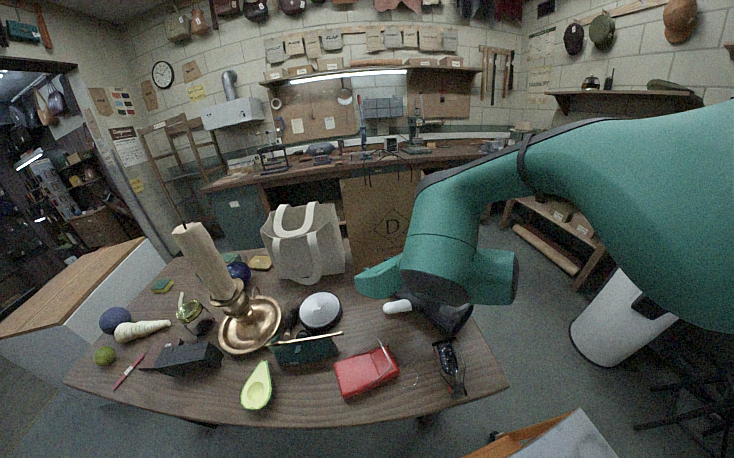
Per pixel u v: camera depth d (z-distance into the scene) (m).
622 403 0.493
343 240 0.824
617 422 0.443
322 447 0.626
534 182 0.144
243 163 1.898
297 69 1.495
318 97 1.785
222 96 1.650
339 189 2.341
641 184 0.051
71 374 0.258
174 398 0.284
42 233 1.572
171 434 0.578
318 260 0.537
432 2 1.328
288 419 0.281
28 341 0.313
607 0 0.704
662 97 0.588
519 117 1.968
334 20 1.447
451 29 1.520
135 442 0.497
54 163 1.476
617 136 0.066
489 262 0.203
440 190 0.229
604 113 1.038
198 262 0.311
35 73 0.867
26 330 0.303
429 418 0.647
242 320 0.413
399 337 0.430
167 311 0.502
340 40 1.520
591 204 0.080
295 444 0.632
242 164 1.900
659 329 0.445
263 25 1.383
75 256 1.850
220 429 0.649
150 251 1.006
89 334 0.471
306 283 0.566
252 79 1.622
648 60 0.634
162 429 0.586
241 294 0.417
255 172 1.798
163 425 0.604
